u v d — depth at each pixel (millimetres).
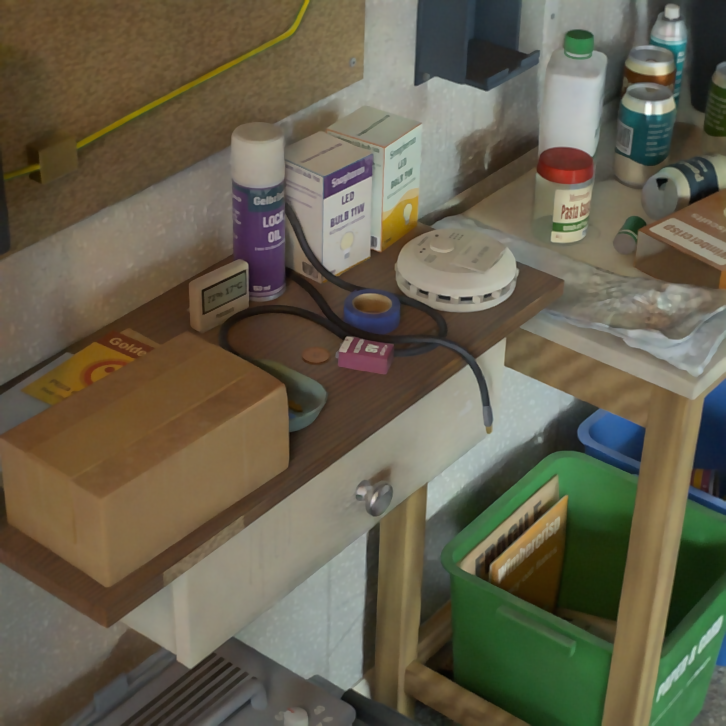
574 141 1893
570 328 1727
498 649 2120
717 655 2244
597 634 2336
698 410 1698
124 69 1395
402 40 1742
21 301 1424
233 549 1322
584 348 1716
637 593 1822
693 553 2231
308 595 2017
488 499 2329
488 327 1537
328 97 1674
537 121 2041
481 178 1976
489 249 1583
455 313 1556
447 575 2313
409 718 2067
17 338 1437
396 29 1726
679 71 2107
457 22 1717
